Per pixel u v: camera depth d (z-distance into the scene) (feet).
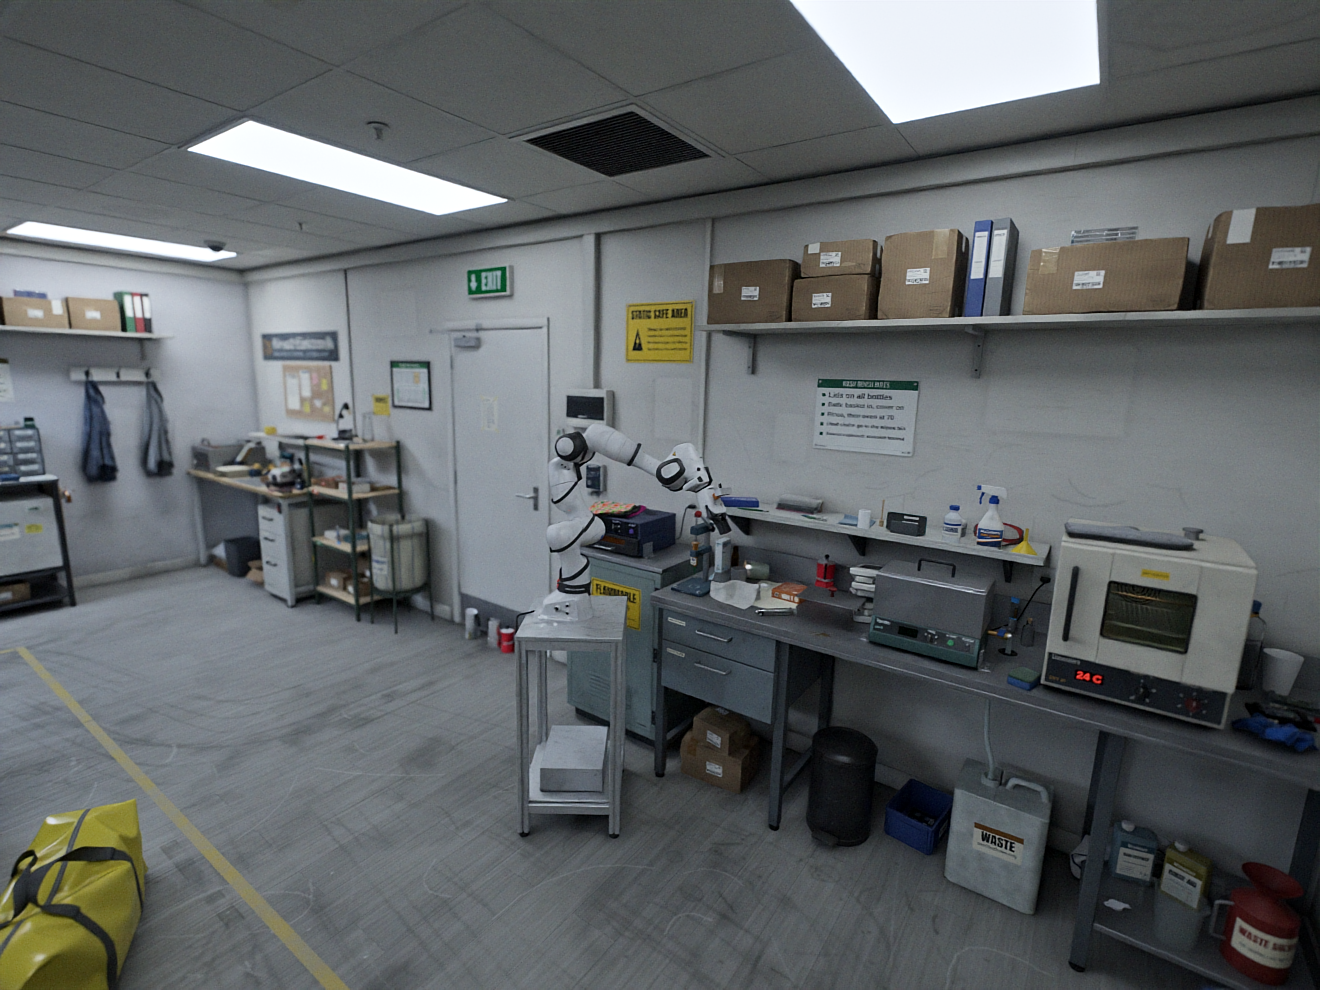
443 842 7.900
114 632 13.792
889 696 9.085
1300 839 6.477
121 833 6.582
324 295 16.292
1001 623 7.997
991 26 4.894
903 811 8.673
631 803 8.711
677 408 10.511
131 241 14.470
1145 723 5.704
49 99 6.789
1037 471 7.644
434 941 6.526
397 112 6.892
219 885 7.159
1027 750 8.128
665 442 10.745
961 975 6.303
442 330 13.749
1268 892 5.586
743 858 7.765
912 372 8.312
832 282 7.895
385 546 13.859
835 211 8.602
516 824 8.248
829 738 8.146
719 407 10.050
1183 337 6.704
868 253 7.669
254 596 16.165
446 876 7.370
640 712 9.850
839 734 8.217
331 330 16.307
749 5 4.748
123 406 16.679
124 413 16.715
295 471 15.536
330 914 6.817
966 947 6.618
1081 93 6.029
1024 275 7.450
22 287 14.879
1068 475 7.466
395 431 15.286
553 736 8.811
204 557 18.421
